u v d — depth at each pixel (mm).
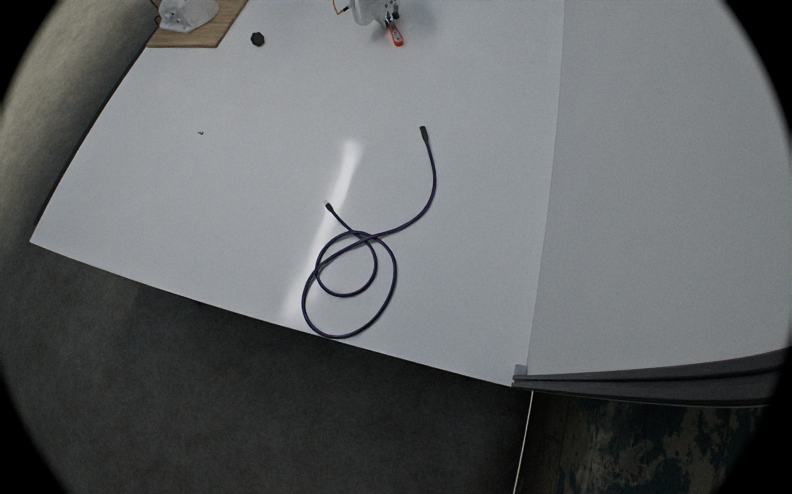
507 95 835
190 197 839
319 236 759
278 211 794
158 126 945
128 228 831
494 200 741
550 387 395
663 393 185
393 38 932
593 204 443
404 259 717
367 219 760
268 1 1093
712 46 214
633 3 388
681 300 219
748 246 164
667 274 243
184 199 839
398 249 727
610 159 408
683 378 172
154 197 854
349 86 904
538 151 770
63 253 833
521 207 728
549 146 772
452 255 708
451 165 783
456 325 658
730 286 173
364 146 830
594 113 505
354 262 728
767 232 150
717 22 205
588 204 463
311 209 785
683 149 248
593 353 346
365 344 666
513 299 663
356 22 908
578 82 639
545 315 567
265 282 735
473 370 627
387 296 687
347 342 671
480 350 638
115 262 801
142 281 772
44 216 890
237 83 963
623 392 231
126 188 879
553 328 506
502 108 823
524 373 598
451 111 837
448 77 876
